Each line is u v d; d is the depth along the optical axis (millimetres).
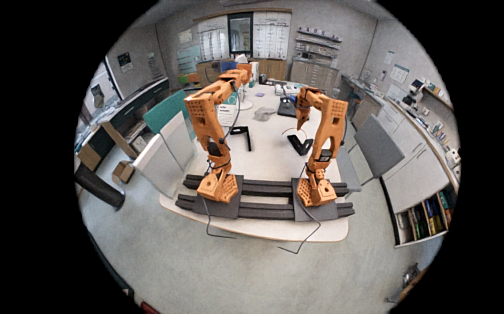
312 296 567
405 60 774
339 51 1900
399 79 1049
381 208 1024
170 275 566
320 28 1583
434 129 570
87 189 373
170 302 395
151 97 1151
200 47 2150
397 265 564
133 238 658
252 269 721
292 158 474
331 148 265
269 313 483
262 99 818
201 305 462
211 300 511
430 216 436
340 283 609
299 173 430
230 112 563
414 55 553
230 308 490
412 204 656
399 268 531
